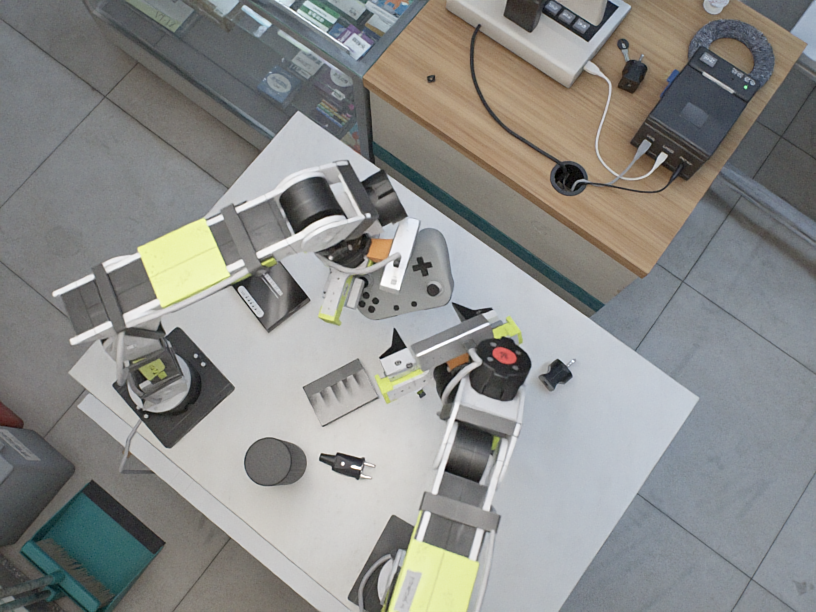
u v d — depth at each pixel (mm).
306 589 1081
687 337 2074
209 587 1909
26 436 1908
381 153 1525
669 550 1931
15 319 2088
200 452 1127
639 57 1261
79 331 702
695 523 1948
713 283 2114
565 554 1090
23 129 2237
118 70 2287
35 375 2048
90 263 2130
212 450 1128
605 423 1138
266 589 1908
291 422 1139
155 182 2193
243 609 1896
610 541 1937
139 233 2153
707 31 1264
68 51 2304
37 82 2277
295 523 1101
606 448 1129
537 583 1080
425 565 678
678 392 1150
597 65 1257
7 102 2260
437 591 669
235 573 1918
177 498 1965
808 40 1465
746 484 1973
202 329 1176
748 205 2173
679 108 1122
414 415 1141
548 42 1212
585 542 1094
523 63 1258
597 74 1224
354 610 1071
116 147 2221
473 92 1244
